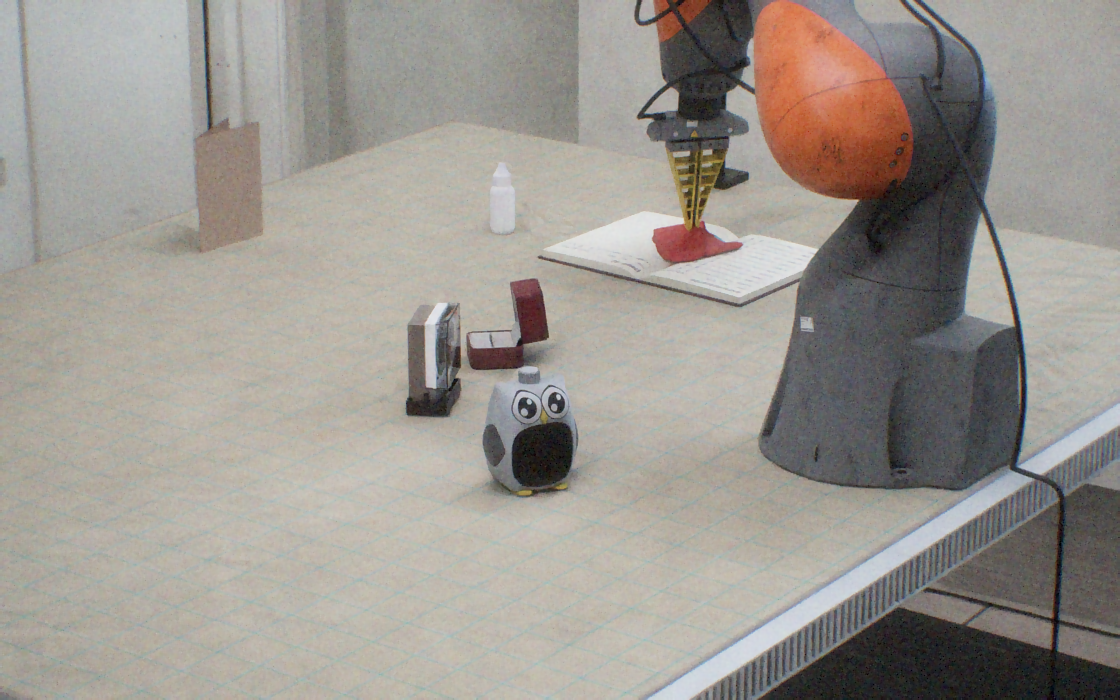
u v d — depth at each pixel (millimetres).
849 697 3847
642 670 2635
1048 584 4584
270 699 2583
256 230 3829
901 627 4046
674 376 3340
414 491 3025
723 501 2999
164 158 5191
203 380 3331
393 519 2957
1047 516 4551
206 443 3151
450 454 3120
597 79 4785
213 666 2645
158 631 2713
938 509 2978
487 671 2634
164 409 3246
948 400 3012
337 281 3659
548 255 3735
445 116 5044
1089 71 4306
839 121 2919
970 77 2977
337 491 3026
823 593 2796
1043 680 3893
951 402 3010
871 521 2950
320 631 2713
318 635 2705
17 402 3267
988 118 3001
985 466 3052
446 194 4005
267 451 3129
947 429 3017
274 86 5063
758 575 2827
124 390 3302
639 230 3809
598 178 4075
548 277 3672
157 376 3344
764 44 3005
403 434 3174
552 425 2995
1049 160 4381
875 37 2959
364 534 2922
